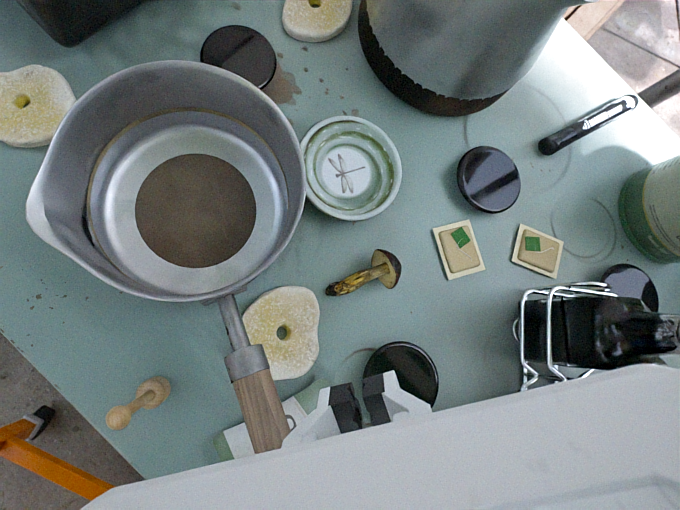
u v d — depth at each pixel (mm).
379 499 102
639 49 1494
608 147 440
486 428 112
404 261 374
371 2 356
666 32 1535
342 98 391
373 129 366
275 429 233
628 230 419
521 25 302
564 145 409
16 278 313
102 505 136
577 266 407
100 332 317
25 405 944
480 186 385
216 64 357
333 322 352
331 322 352
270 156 344
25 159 329
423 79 356
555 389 118
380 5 346
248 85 285
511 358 377
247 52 365
